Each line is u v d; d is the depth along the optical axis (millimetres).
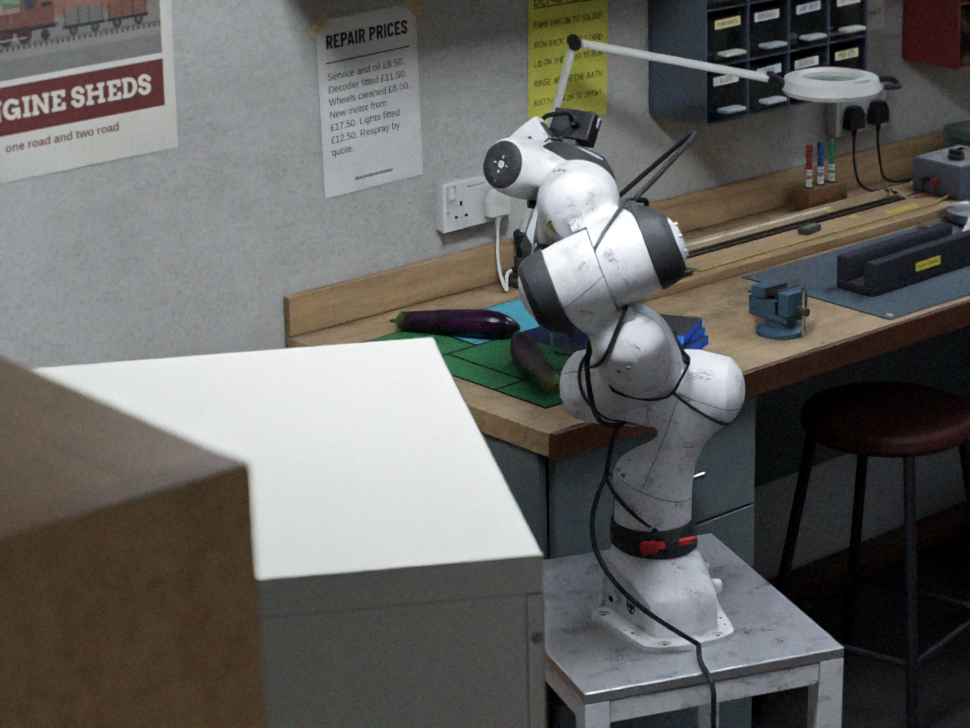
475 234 4544
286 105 4202
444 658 2234
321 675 2218
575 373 3567
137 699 1061
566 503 3927
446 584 2210
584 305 3280
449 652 2233
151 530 1045
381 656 2222
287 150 4226
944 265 4574
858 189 5152
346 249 4360
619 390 3409
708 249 4678
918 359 5414
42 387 1168
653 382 3377
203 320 4197
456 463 2427
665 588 3587
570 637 3621
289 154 4230
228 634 1085
